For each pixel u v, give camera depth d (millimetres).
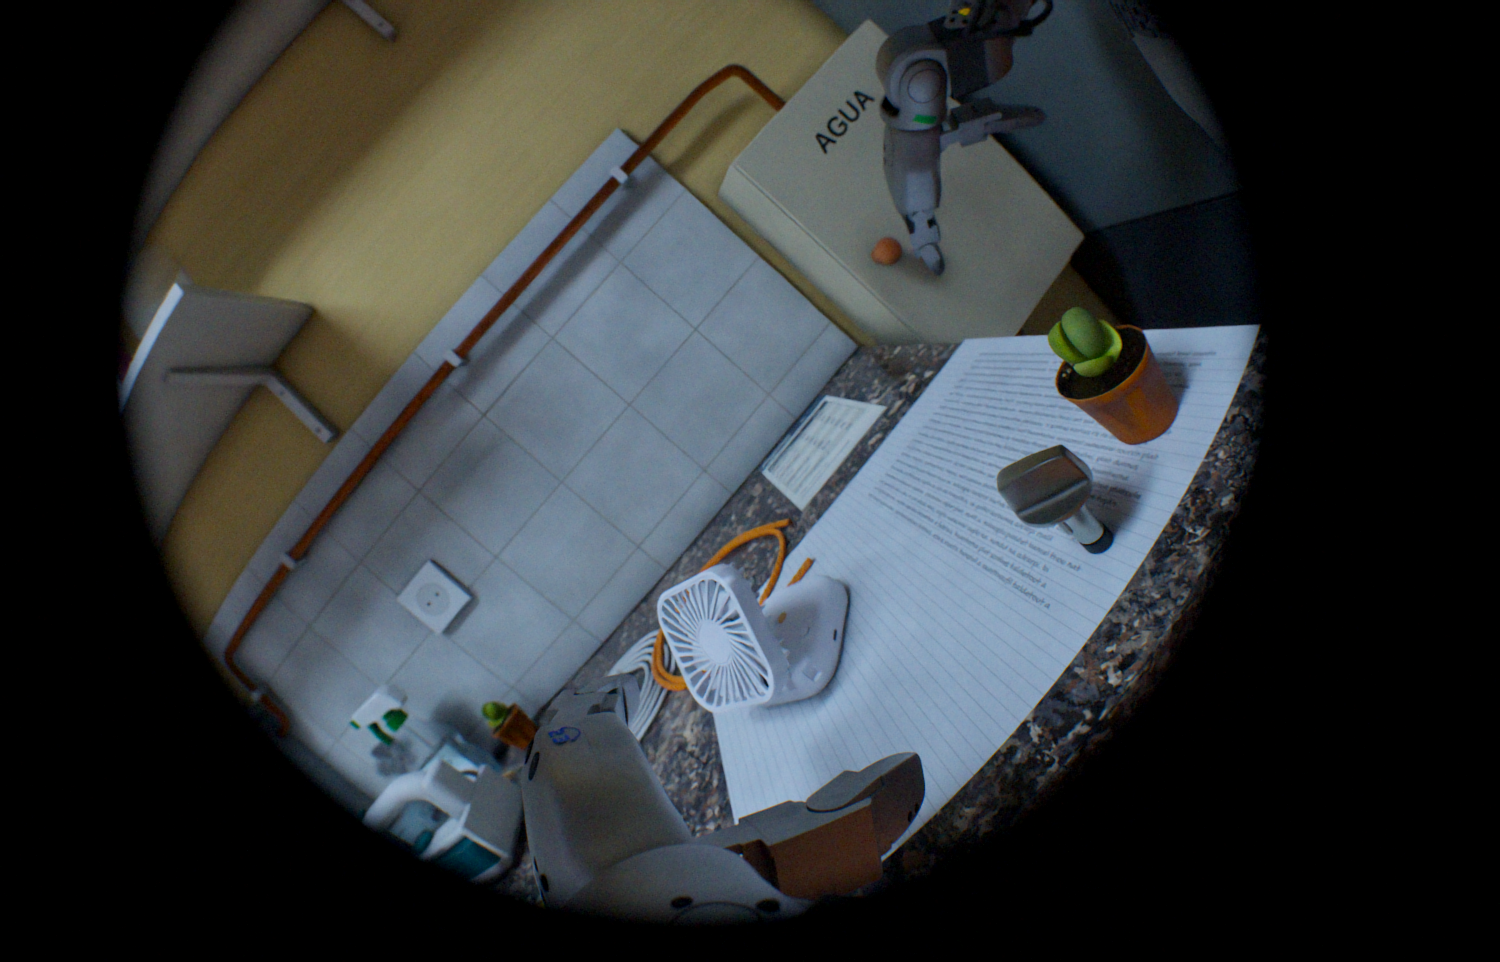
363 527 701
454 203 728
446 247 726
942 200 645
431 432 712
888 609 327
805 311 763
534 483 725
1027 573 257
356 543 700
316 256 708
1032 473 223
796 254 720
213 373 569
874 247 613
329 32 710
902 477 429
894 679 279
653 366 742
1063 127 614
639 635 648
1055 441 308
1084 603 216
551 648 724
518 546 722
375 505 703
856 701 289
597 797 117
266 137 701
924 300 641
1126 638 185
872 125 637
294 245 705
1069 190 689
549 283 729
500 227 734
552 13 743
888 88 374
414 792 440
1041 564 254
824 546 451
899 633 303
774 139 625
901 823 138
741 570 332
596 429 733
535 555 724
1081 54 513
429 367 713
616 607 733
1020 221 655
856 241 633
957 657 255
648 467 740
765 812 134
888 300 636
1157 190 570
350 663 695
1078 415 306
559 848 103
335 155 712
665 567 740
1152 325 757
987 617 258
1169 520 205
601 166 738
